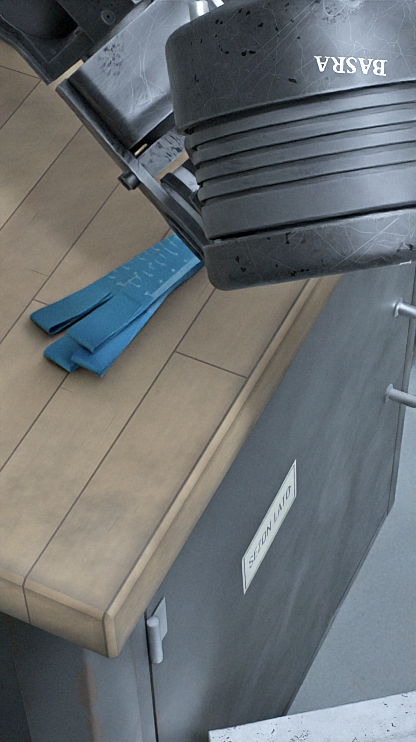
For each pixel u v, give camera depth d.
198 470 0.797
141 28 0.724
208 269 0.545
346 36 0.496
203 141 0.531
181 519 0.793
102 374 0.824
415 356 1.728
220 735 1.174
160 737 1.082
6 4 0.744
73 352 0.832
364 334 1.235
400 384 1.434
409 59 0.501
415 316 1.298
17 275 0.879
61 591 0.753
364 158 0.502
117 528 0.775
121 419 0.816
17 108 0.964
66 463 0.799
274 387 0.869
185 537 0.810
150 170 0.748
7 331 0.854
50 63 0.755
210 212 0.536
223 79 0.511
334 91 0.497
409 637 1.759
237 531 1.085
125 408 0.820
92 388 0.829
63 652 0.865
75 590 0.753
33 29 0.752
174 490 0.788
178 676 1.072
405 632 1.763
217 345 0.845
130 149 0.790
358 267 0.505
